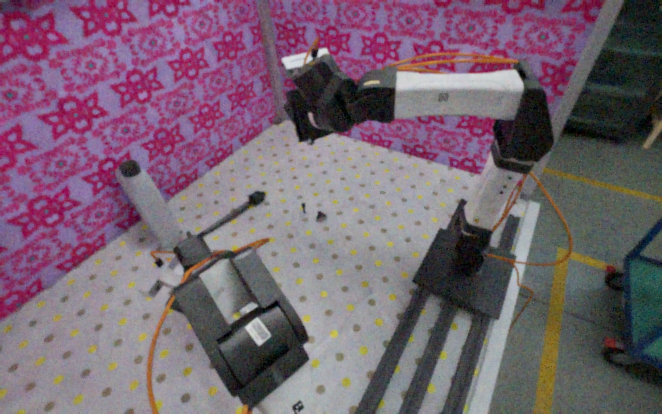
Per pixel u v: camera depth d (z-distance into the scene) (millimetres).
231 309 379
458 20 875
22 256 790
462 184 1090
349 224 980
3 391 682
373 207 1028
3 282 775
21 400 668
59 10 699
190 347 733
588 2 727
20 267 794
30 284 825
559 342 1559
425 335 733
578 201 2222
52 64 719
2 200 723
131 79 867
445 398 643
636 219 2089
